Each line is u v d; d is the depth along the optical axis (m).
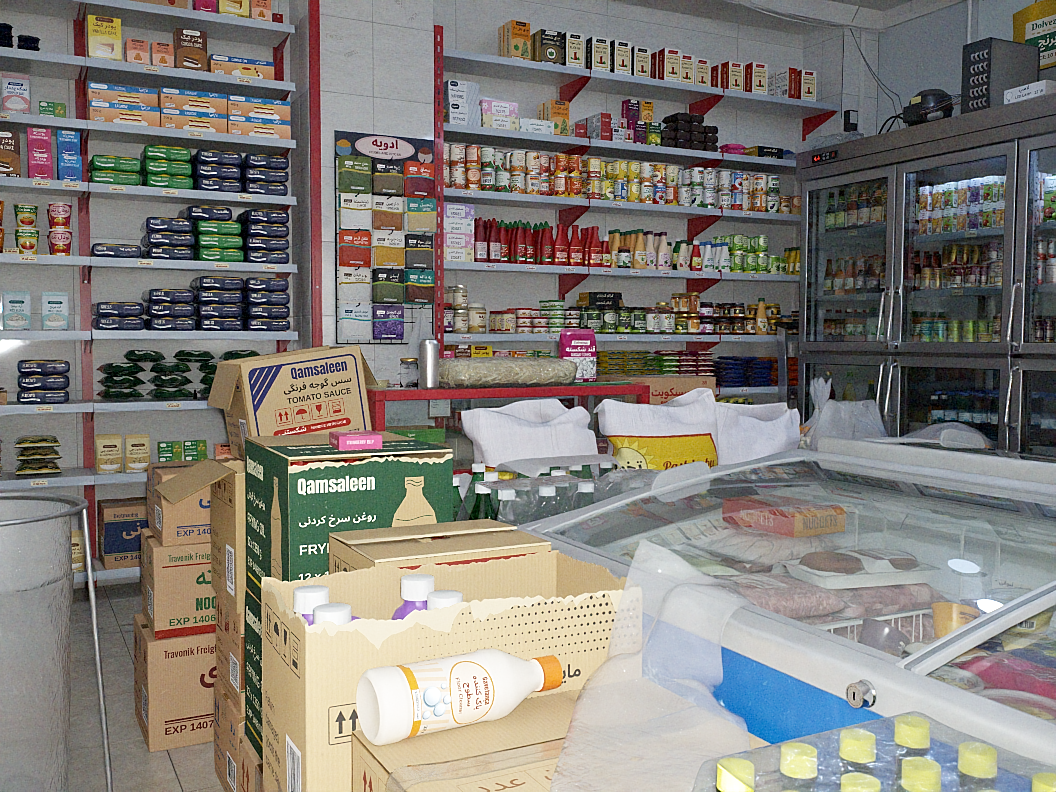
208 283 4.360
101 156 4.145
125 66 4.160
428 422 4.837
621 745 1.162
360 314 4.586
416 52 4.719
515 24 4.968
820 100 6.071
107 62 4.129
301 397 2.892
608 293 5.382
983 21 5.392
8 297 4.056
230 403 2.802
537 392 3.514
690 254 5.578
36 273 4.337
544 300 5.464
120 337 4.195
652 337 5.410
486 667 1.210
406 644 1.246
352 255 4.551
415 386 3.781
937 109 4.986
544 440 3.230
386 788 1.095
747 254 5.708
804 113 6.038
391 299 4.637
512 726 1.217
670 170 5.441
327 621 1.205
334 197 4.575
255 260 4.447
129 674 3.337
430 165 4.711
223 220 4.395
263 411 2.840
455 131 4.831
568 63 5.110
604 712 1.263
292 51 4.731
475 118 4.899
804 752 0.862
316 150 4.501
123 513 4.251
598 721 1.233
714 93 5.507
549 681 1.266
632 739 1.180
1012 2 5.237
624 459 3.419
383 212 4.629
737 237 5.662
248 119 4.406
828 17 5.774
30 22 4.283
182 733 2.743
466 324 4.933
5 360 4.301
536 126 5.047
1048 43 5.063
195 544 2.745
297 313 4.760
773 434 3.866
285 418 2.872
